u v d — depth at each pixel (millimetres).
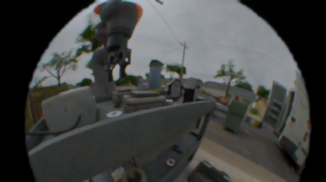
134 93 161
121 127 82
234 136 1660
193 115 236
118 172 323
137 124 98
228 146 1293
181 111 169
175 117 161
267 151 1033
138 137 108
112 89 489
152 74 406
